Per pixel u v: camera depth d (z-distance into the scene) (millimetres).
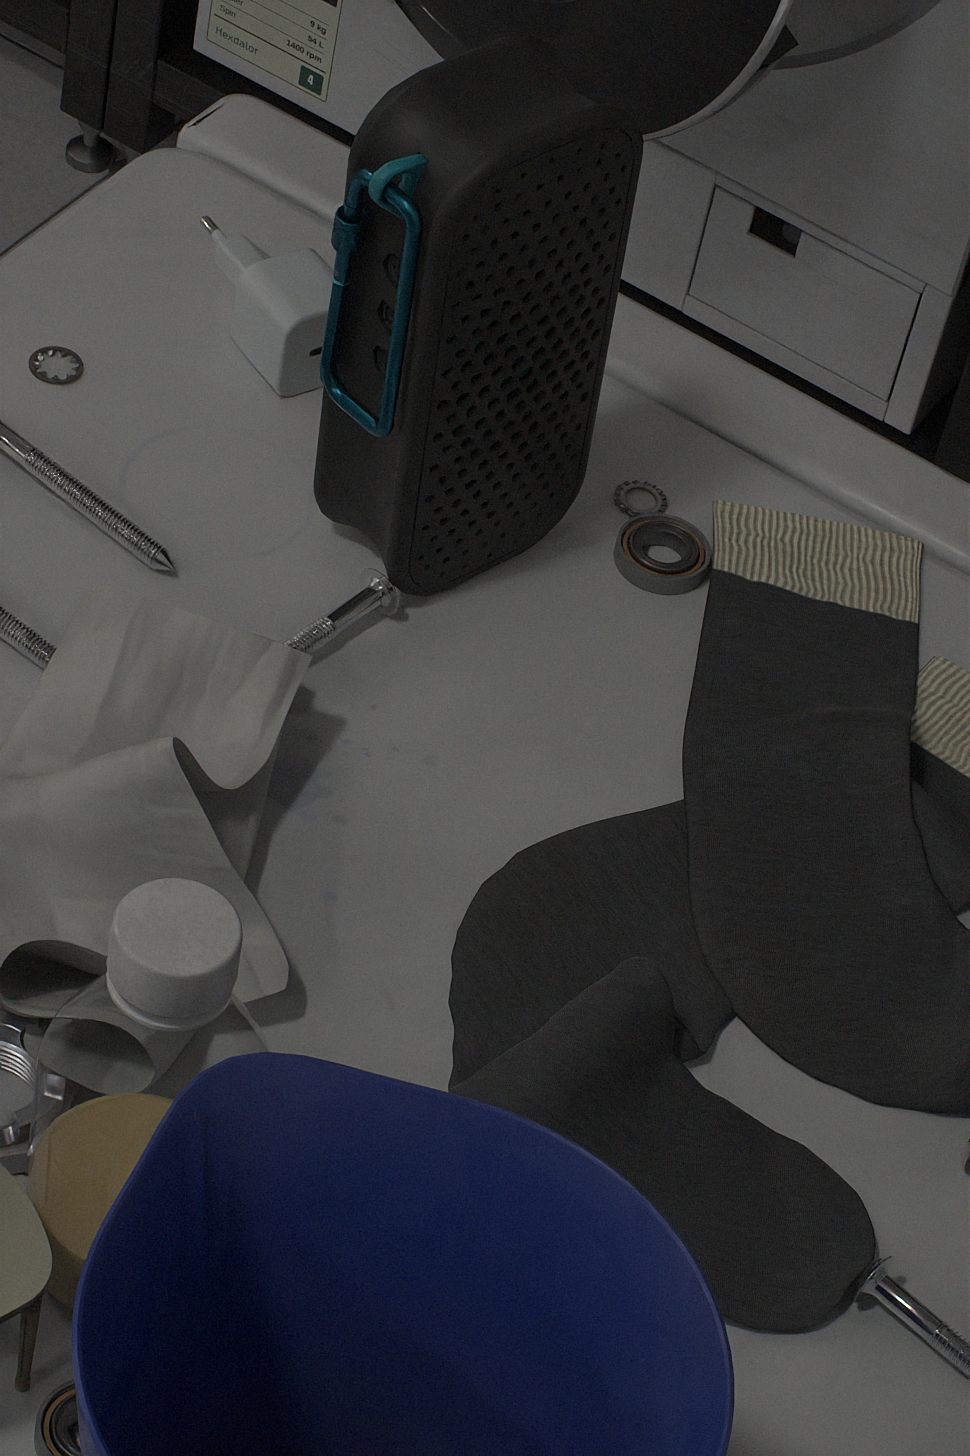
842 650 1184
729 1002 1073
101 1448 771
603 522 1211
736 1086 1057
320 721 1129
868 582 1208
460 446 1120
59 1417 936
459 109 1060
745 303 2496
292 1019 1047
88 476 1186
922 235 2382
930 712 1171
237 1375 905
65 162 2780
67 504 1176
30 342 1226
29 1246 921
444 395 1098
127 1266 831
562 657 1165
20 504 1172
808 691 1168
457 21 2315
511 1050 1018
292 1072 853
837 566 1211
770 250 2458
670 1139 1036
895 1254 1024
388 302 1094
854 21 2325
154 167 1300
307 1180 872
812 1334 1001
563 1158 850
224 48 2631
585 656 1167
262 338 1217
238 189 1299
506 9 2265
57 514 1172
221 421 1214
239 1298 890
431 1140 859
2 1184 933
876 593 1205
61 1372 954
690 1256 830
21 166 2769
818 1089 1061
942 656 1193
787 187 2421
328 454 1152
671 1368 841
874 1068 1065
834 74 2348
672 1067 1048
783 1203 1027
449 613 1170
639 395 1258
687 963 1082
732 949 1084
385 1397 915
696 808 1122
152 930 889
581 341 1129
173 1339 877
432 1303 892
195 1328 885
